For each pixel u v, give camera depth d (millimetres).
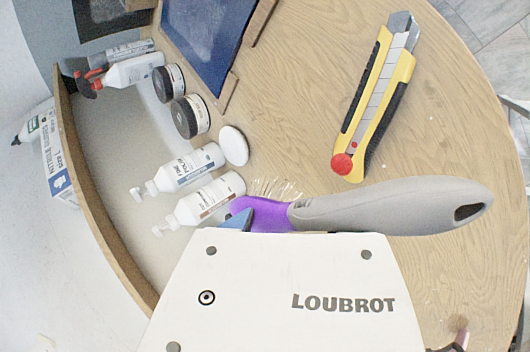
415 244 171
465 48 59
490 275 92
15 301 179
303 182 275
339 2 108
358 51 127
